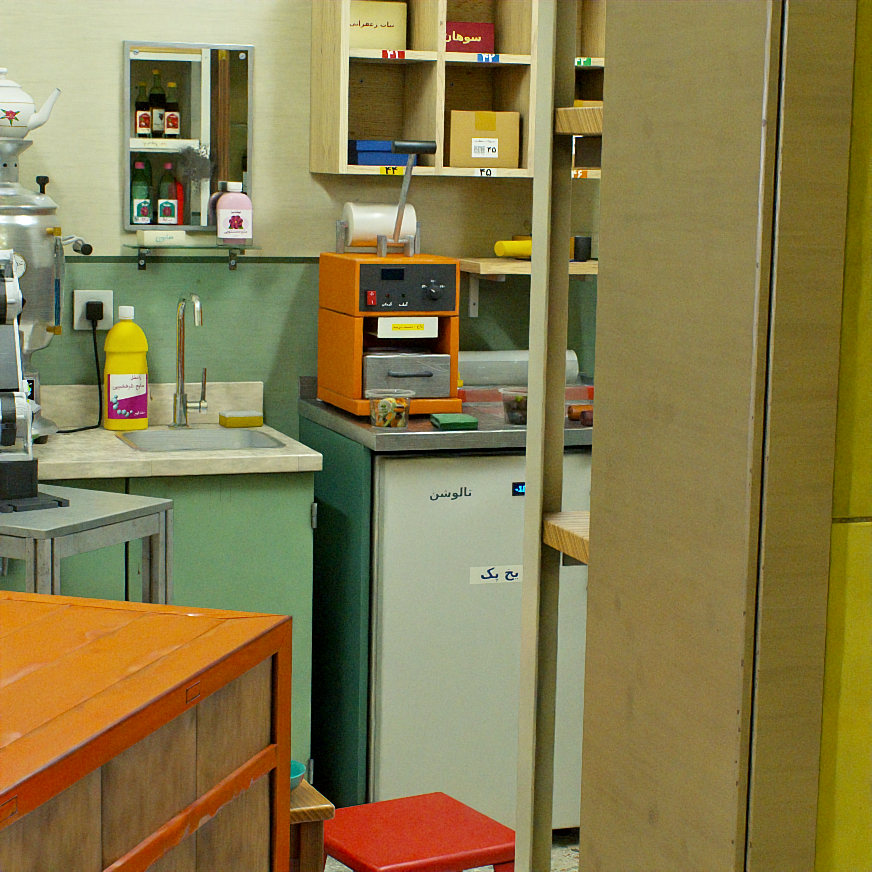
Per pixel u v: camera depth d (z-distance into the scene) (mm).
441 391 4219
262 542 4034
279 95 4401
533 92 4344
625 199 1209
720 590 1105
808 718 1101
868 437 1097
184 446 4301
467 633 4121
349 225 4320
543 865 1672
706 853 1129
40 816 1777
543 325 1576
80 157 4279
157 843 2013
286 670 2351
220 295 4419
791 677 1094
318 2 4339
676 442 1152
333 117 4254
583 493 4163
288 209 4443
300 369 4502
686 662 1147
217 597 4019
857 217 1076
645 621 1197
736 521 1085
